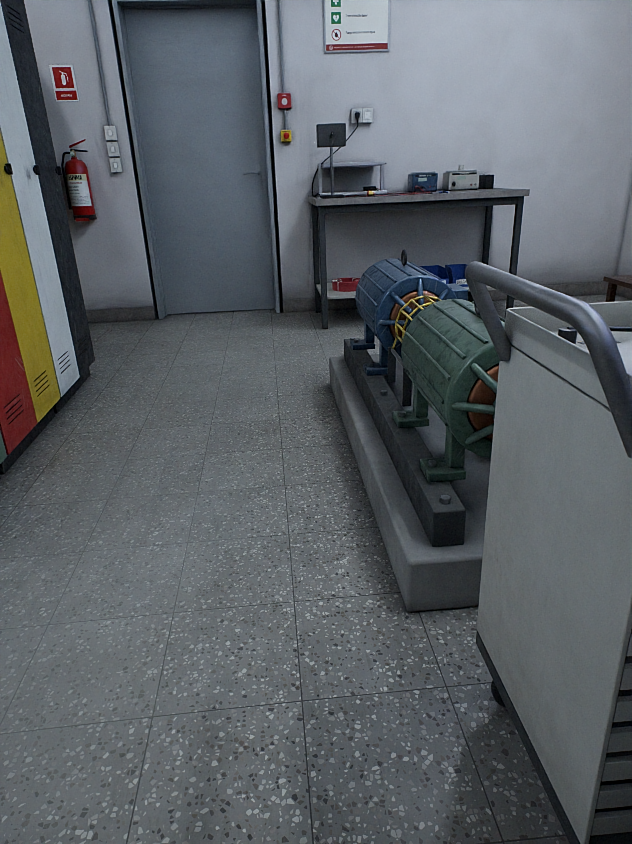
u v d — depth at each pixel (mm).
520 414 871
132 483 2081
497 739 1101
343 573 1567
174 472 2147
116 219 4250
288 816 984
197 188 4351
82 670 1293
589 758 742
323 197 3779
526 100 4194
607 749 713
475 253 4570
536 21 4017
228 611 1447
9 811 1014
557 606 797
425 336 1653
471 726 1128
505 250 4582
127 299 4469
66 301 2866
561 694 805
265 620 1413
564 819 827
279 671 1267
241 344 3772
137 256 4358
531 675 900
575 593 745
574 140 4324
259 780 1043
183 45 4009
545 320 916
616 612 656
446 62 4059
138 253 4350
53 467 2223
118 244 4315
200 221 4439
